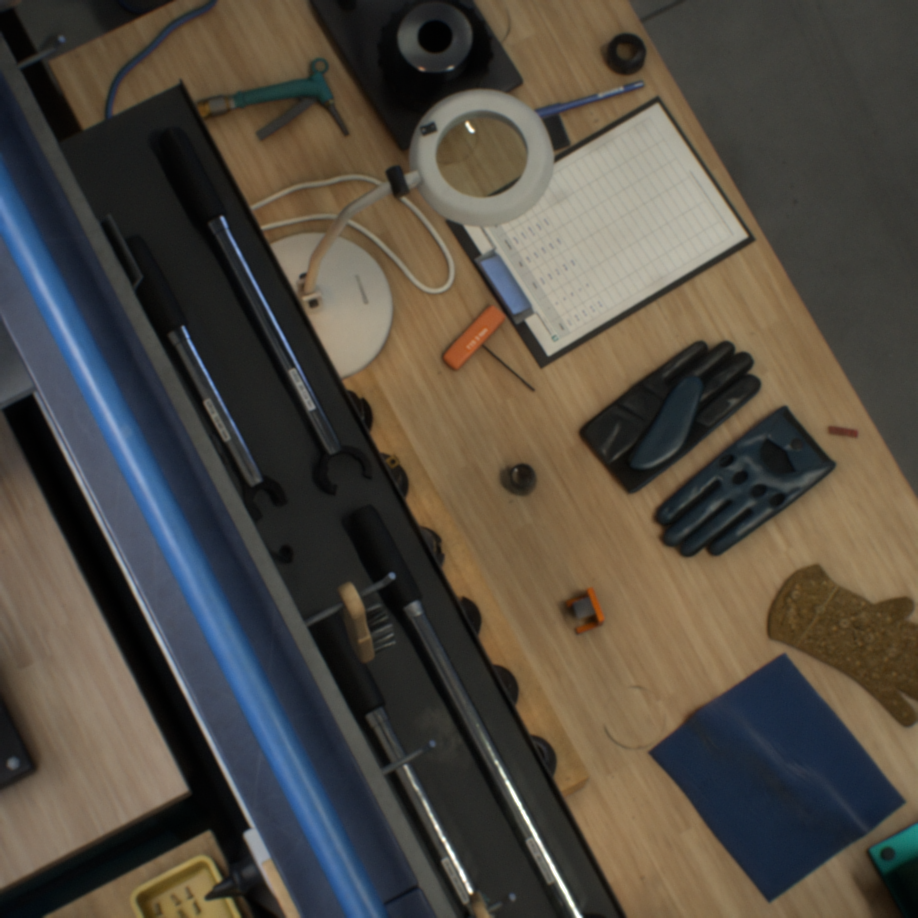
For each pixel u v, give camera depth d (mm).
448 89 3044
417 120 3107
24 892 3603
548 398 3048
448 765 2573
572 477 3024
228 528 1682
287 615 1952
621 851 2919
